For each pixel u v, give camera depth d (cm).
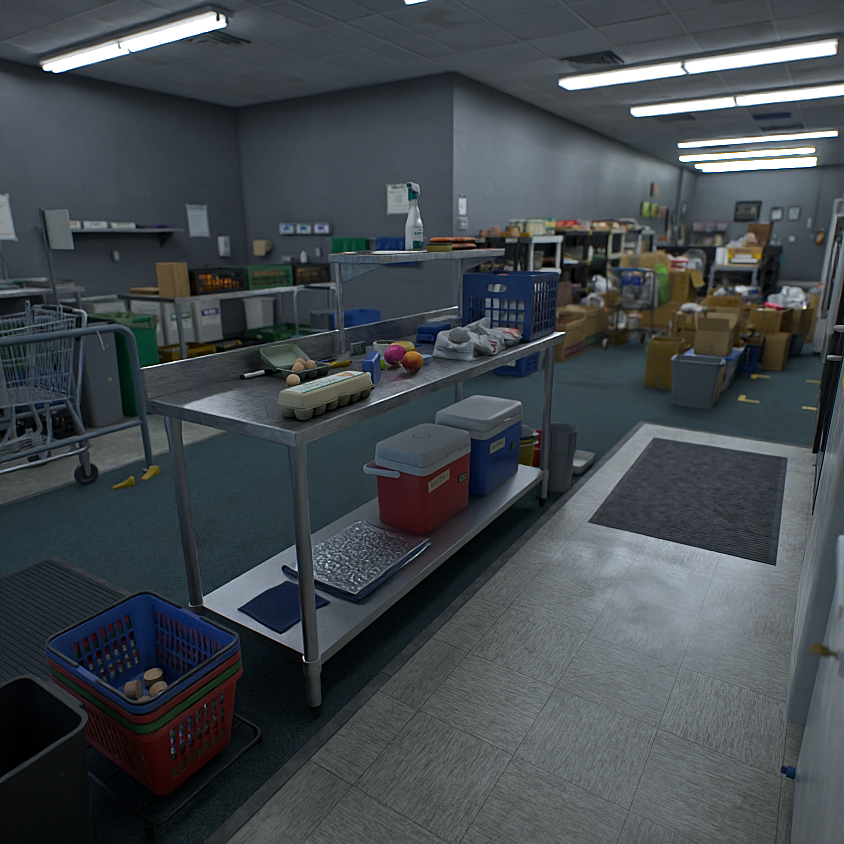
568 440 320.8
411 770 159.3
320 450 396.8
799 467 362.9
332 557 221.4
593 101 752.8
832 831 83.8
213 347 525.0
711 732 170.8
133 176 676.1
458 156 637.9
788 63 590.7
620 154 1086.9
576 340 684.9
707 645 206.8
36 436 367.3
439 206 652.5
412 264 681.0
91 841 133.9
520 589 240.1
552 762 161.4
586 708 179.7
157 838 141.7
